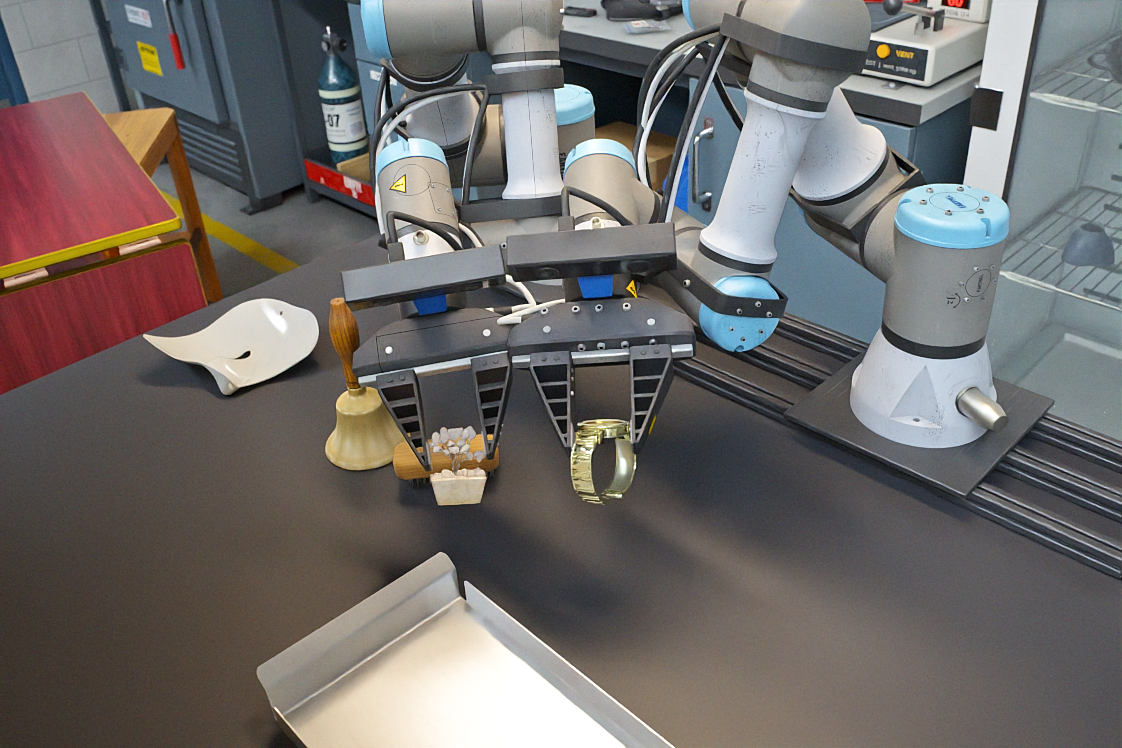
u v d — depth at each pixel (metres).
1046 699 0.675
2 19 4.268
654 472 0.907
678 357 0.756
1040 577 0.771
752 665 0.717
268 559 0.838
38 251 1.499
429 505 0.886
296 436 0.984
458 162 1.077
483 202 0.968
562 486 0.898
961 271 0.797
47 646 0.766
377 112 0.942
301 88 3.621
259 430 0.996
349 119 3.511
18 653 0.762
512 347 0.759
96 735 0.694
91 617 0.791
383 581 0.809
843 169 0.865
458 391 1.035
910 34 1.720
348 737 0.681
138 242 1.588
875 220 0.860
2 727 0.702
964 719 0.667
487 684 0.714
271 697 0.686
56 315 1.503
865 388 0.896
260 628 0.772
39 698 0.723
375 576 0.814
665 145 2.693
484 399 0.806
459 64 0.941
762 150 0.737
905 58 1.697
